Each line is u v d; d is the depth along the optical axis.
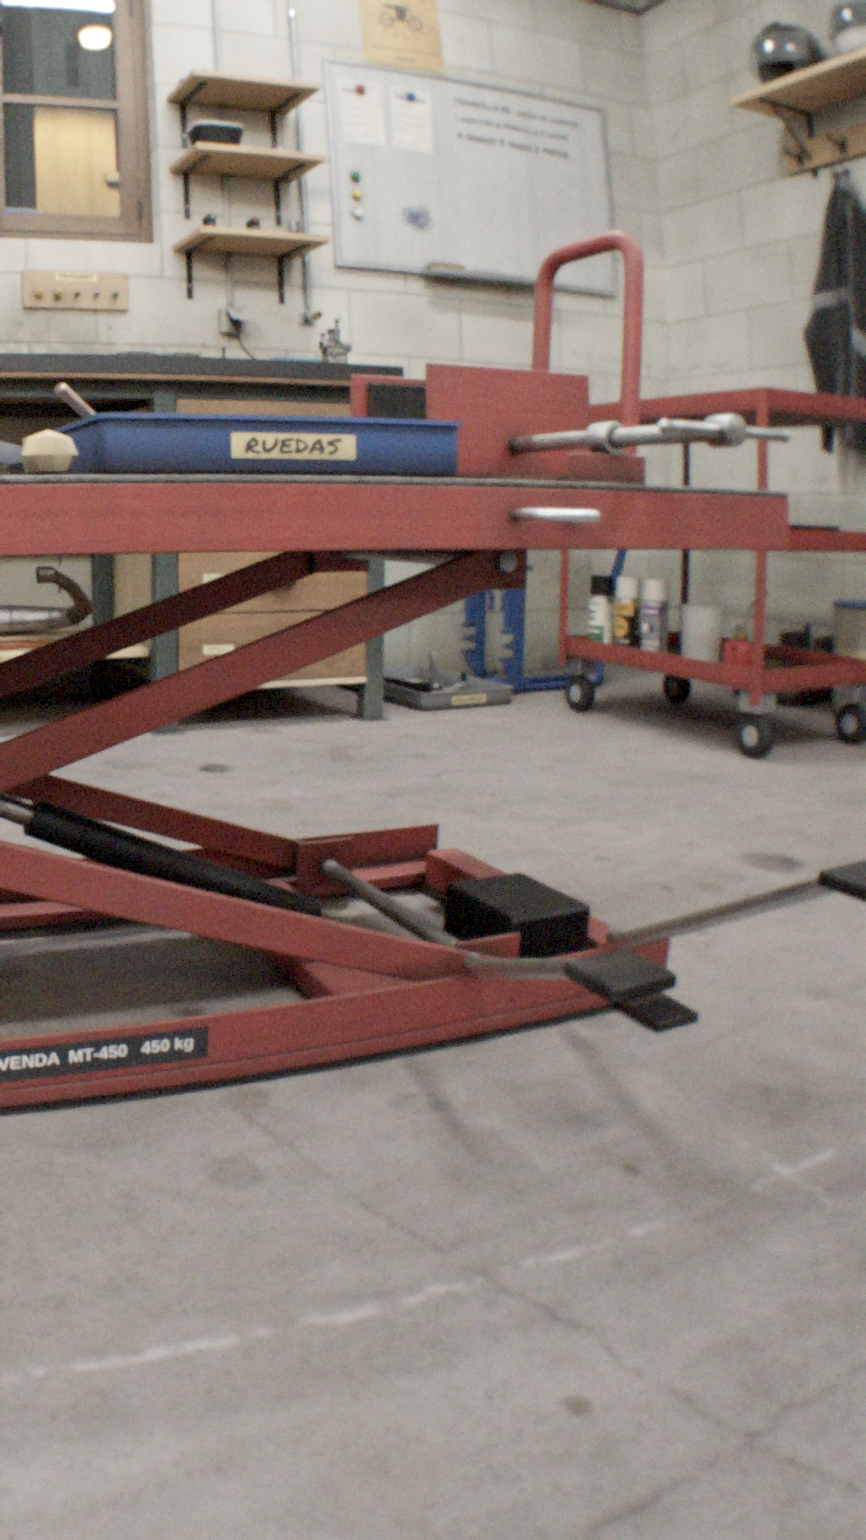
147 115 3.169
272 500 0.877
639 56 3.371
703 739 2.378
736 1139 0.799
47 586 3.208
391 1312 0.658
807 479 2.938
